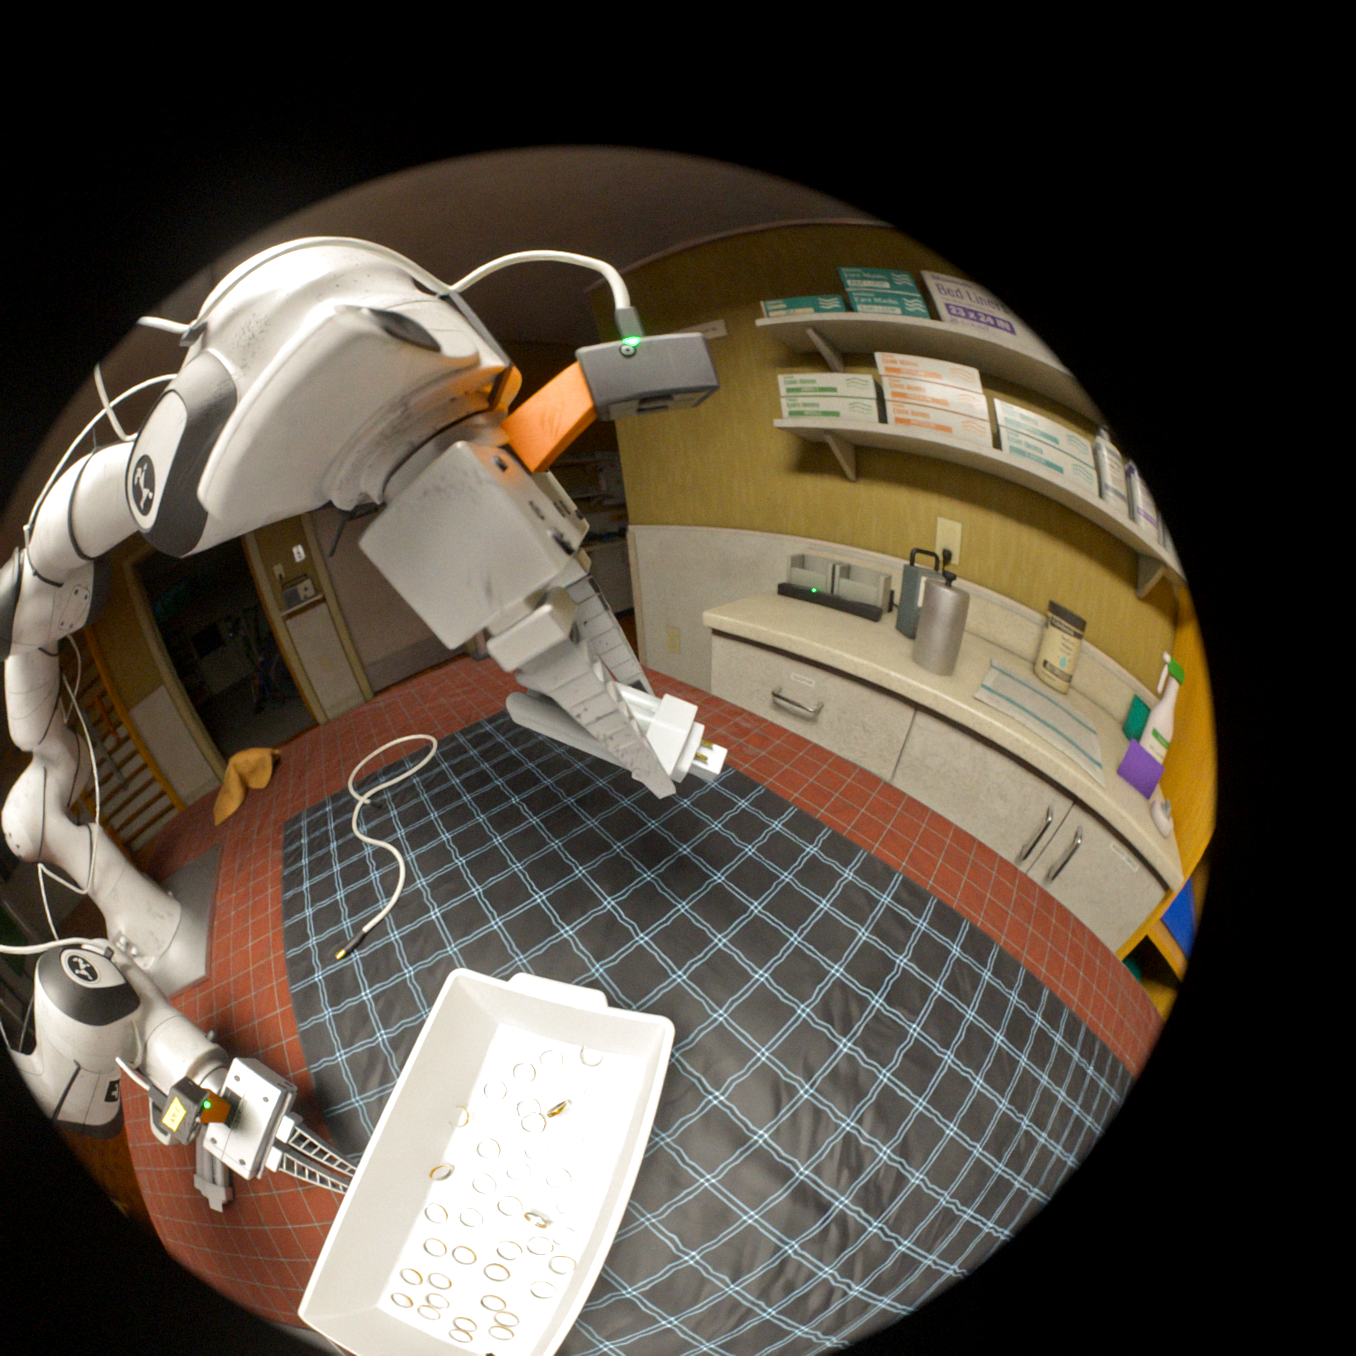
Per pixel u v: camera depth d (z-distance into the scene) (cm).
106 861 27.2
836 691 61.7
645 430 106.7
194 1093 10.1
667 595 147.7
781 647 64.7
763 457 83.3
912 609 54.6
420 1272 9.9
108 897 26.4
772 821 44.7
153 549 128.1
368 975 35.4
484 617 10.8
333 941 39.0
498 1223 15.4
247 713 374.6
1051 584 34.3
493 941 37.9
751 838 43.3
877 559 75.1
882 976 26.8
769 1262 9.2
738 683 81.0
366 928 39.4
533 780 57.7
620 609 344.5
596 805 51.7
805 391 47.7
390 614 289.7
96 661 117.3
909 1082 17.9
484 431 9.4
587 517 340.3
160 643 167.1
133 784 178.8
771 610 73.7
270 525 186.0
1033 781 32.7
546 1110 23.9
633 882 41.5
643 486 124.7
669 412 94.7
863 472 63.3
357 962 36.7
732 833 44.4
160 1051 11.8
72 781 22.2
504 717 73.8
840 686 60.5
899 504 60.9
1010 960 21.1
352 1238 9.1
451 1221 15.2
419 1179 17.1
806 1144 17.4
